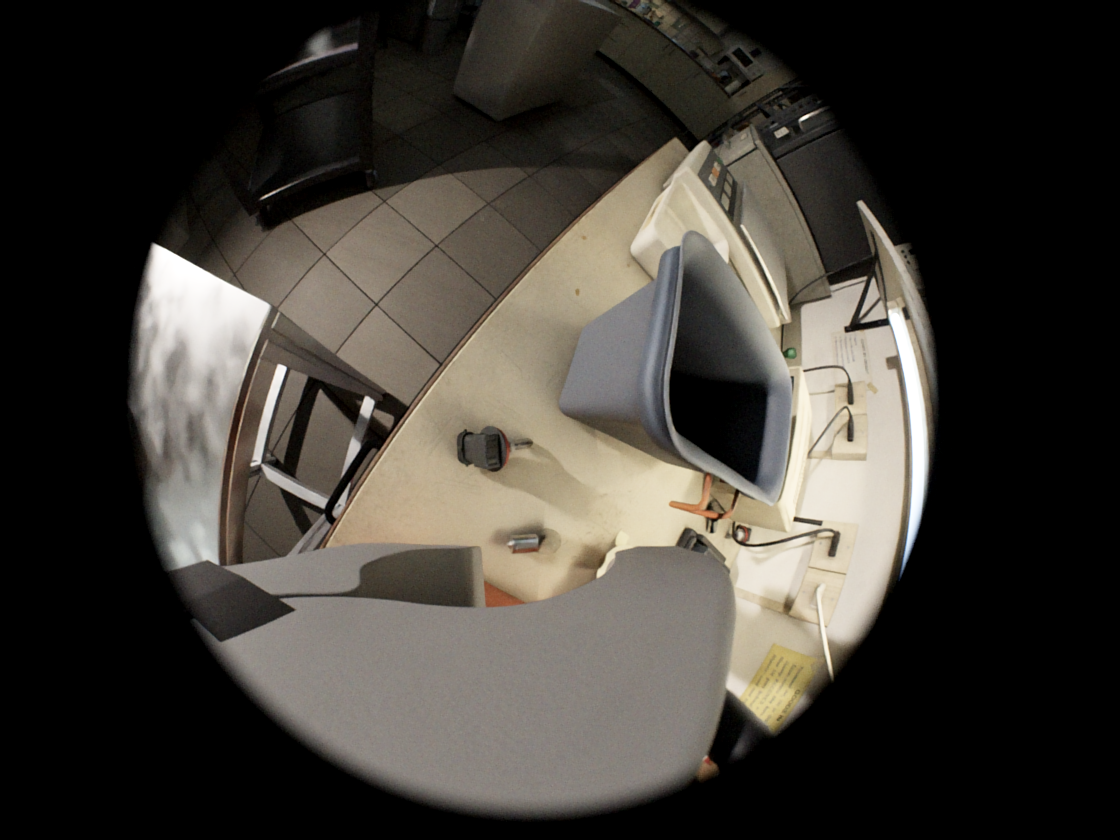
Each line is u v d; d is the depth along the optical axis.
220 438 0.114
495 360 0.222
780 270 0.371
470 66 0.786
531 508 0.226
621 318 0.185
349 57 0.245
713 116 1.719
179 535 0.072
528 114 1.222
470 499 0.206
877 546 0.136
